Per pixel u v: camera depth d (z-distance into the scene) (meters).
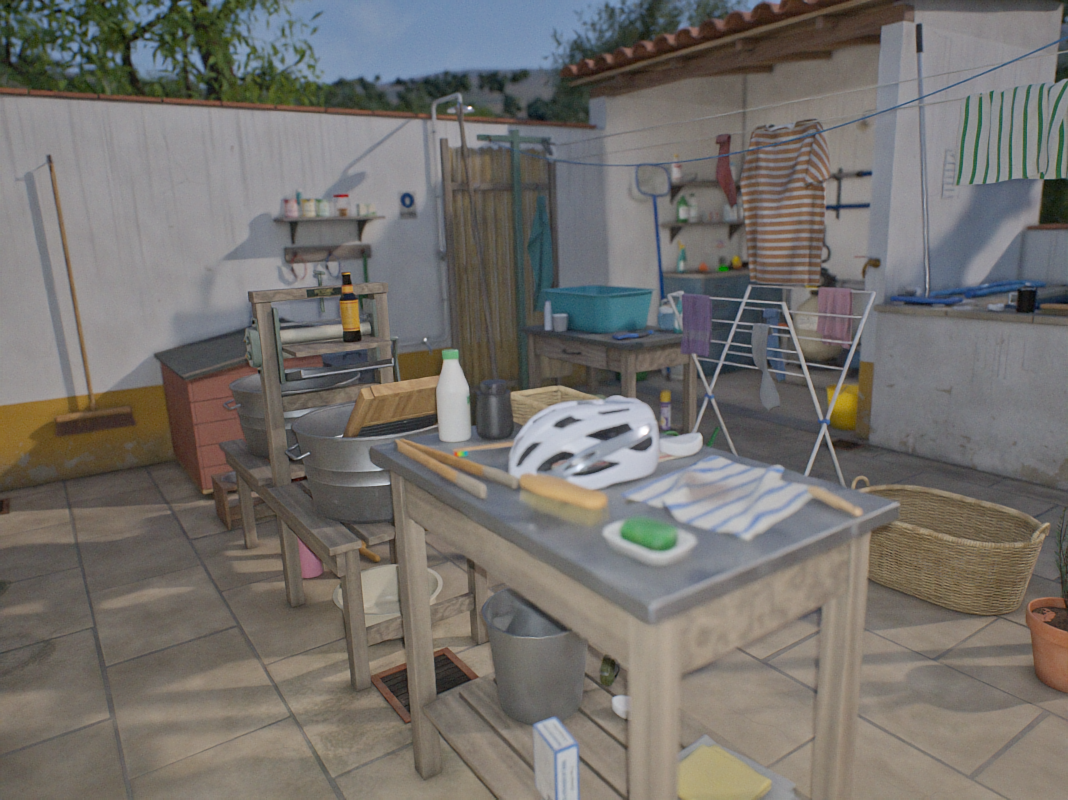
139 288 4.171
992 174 2.475
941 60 4.086
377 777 1.791
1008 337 3.581
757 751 1.838
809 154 3.020
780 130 3.131
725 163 3.386
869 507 1.198
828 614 1.271
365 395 1.920
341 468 2.088
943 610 2.460
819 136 2.976
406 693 2.109
